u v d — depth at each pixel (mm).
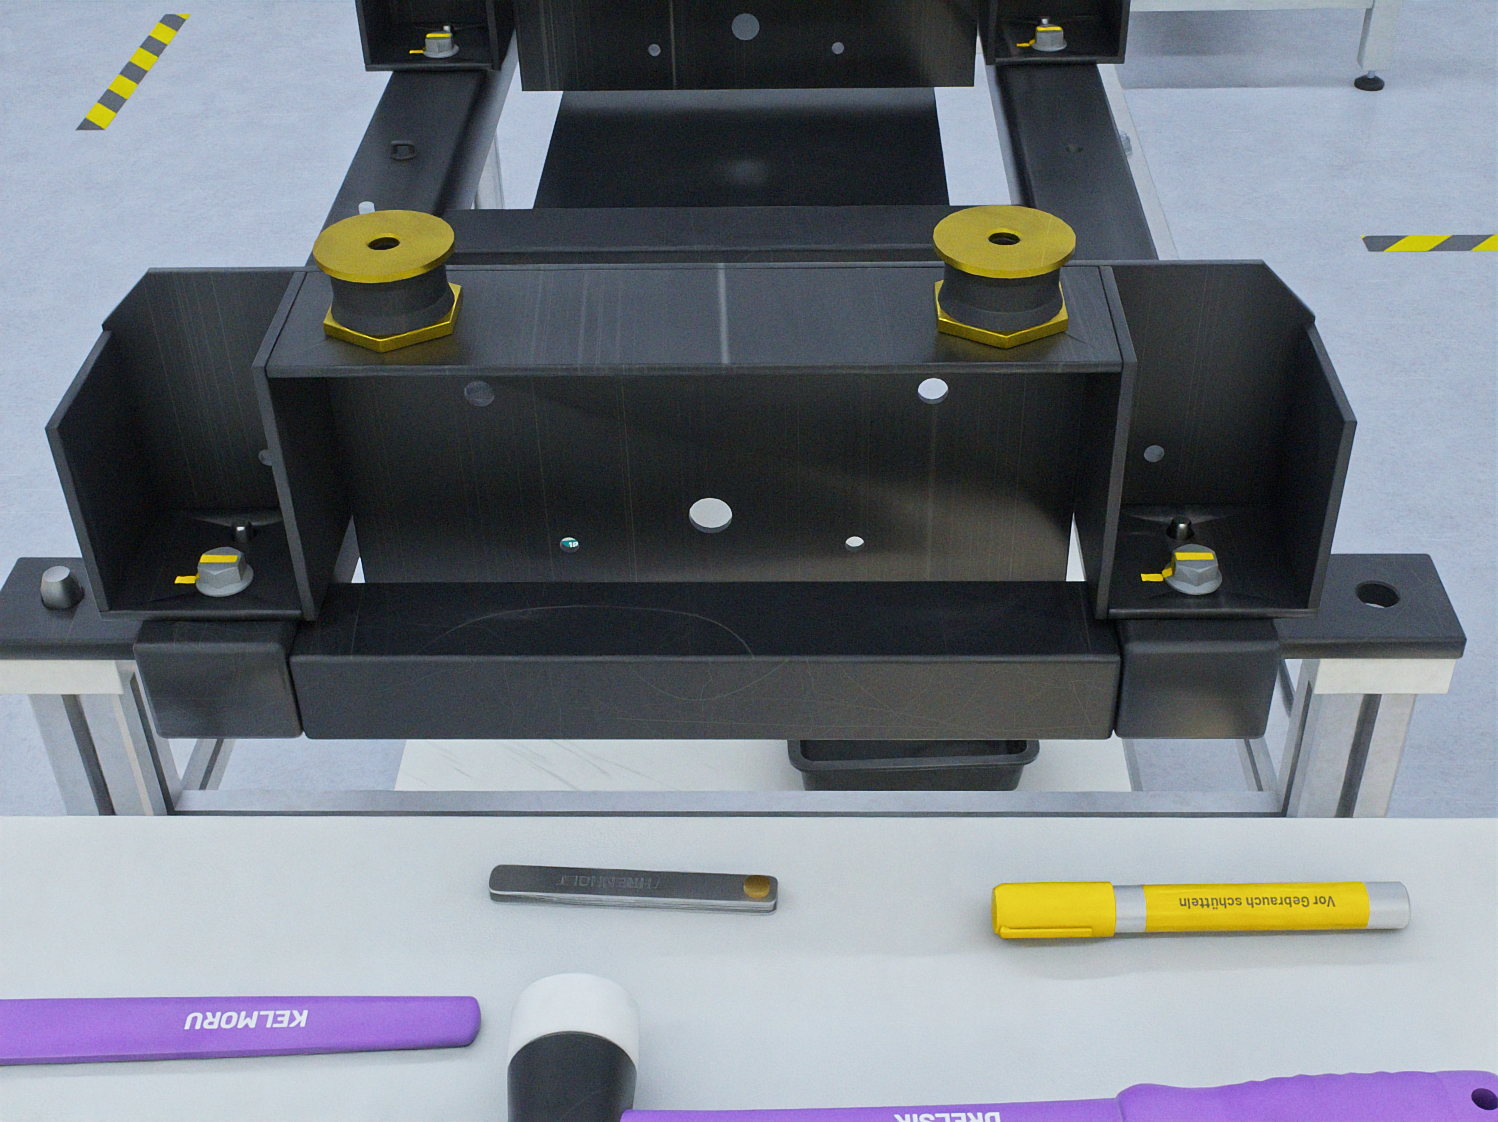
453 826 677
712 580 798
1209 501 768
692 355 657
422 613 739
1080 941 628
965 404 742
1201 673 712
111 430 728
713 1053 594
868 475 764
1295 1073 583
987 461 758
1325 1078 550
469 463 765
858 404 743
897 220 1002
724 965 623
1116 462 673
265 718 737
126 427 743
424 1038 594
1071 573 1742
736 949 628
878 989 613
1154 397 738
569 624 731
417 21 1216
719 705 727
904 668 714
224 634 721
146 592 735
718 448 757
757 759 1548
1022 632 722
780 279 700
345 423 754
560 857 664
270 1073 591
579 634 726
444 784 1532
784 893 648
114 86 3276
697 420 750
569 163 1169
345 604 744
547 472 766
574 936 634
